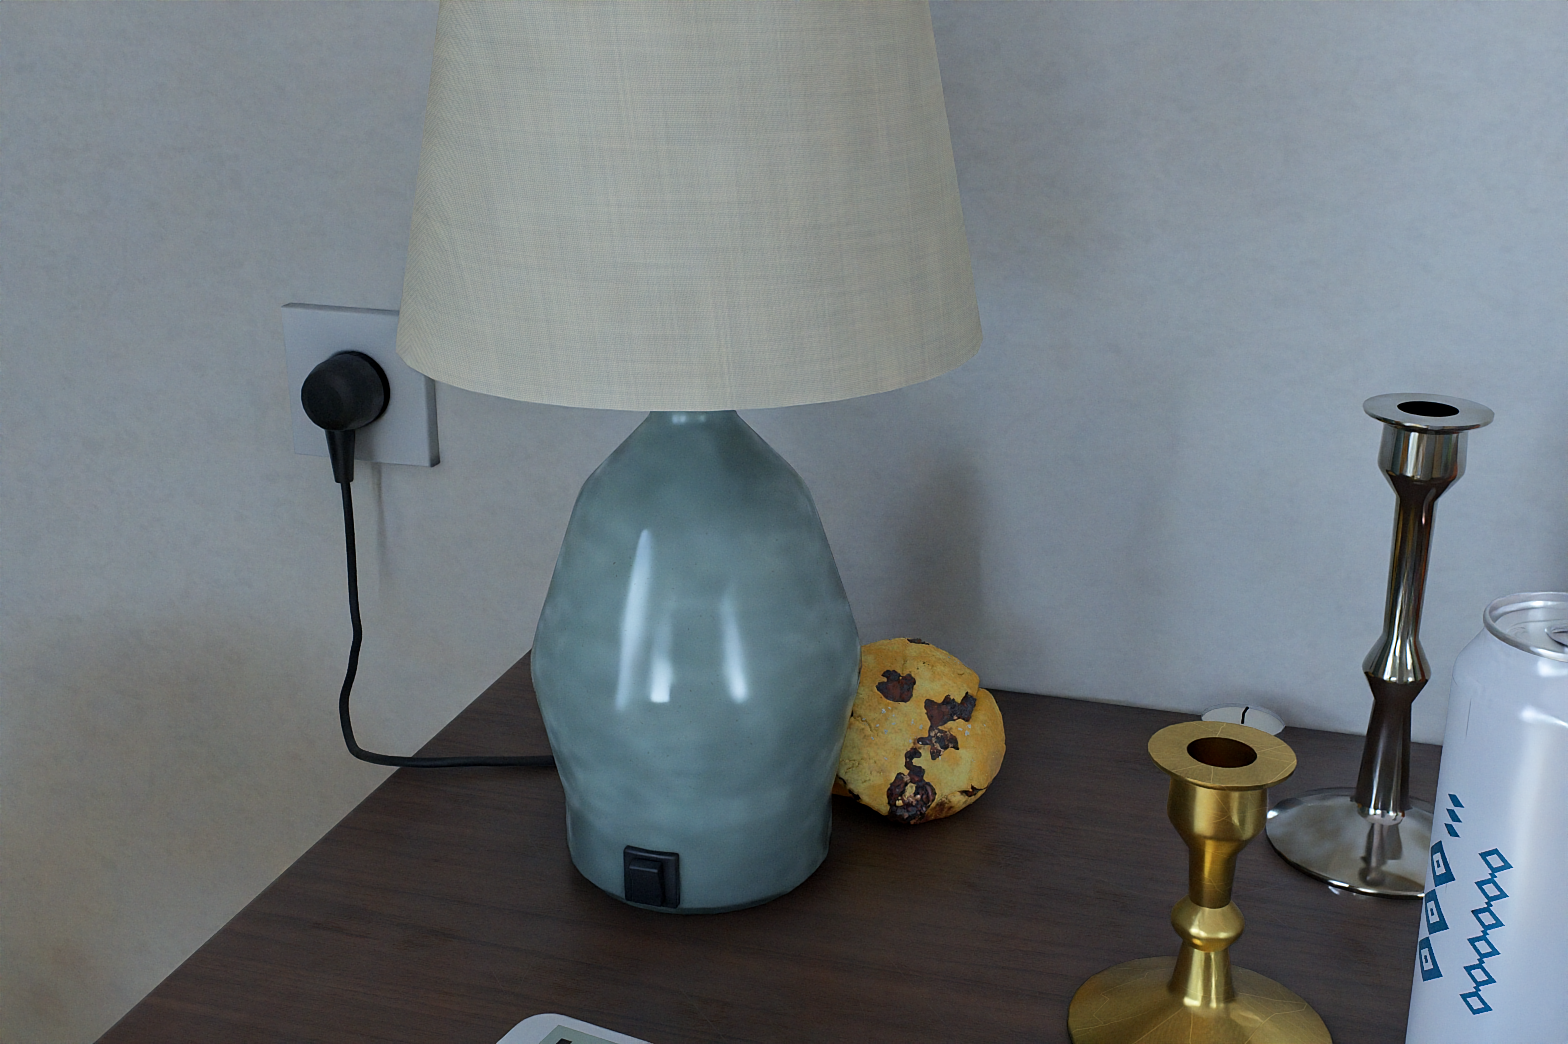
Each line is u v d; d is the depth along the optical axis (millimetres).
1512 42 757
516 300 589
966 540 897
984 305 857
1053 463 872
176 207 969
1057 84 815
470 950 686
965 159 838
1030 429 870
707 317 577
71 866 1141
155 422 1017
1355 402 821
